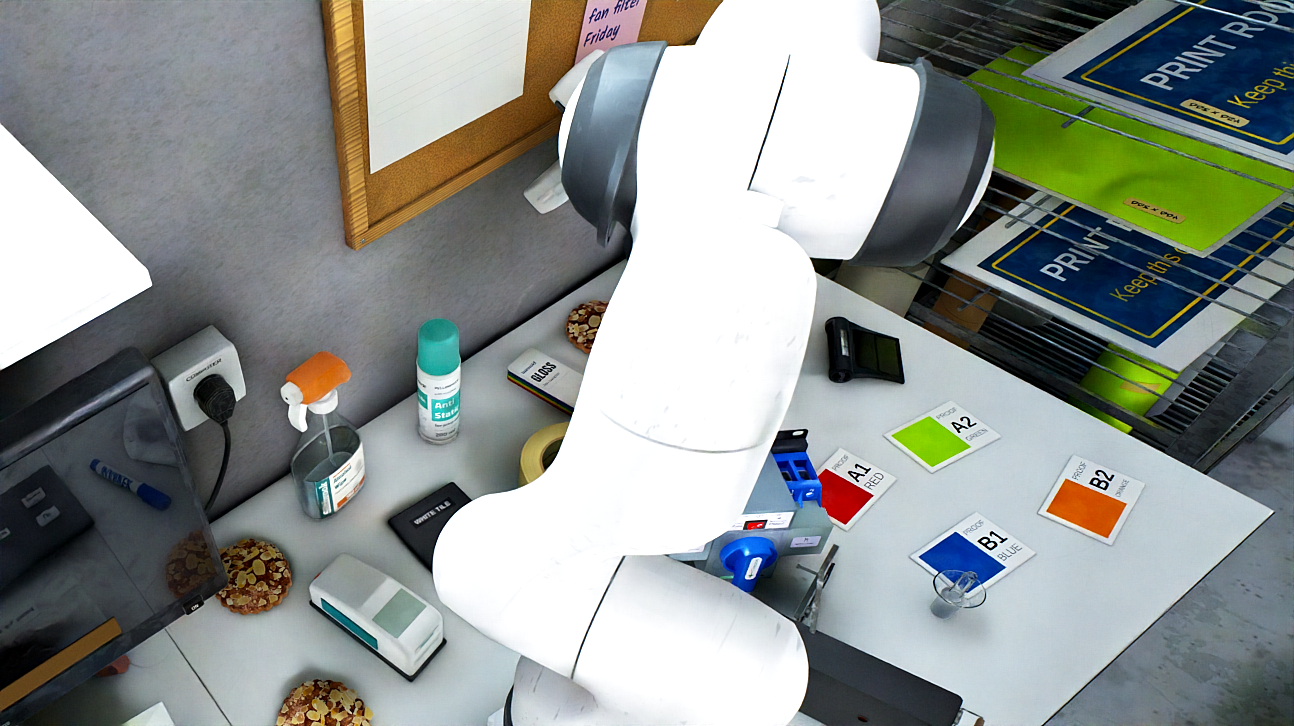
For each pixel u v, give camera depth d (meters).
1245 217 1.146
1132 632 0.916
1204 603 1.762
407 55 0.910
